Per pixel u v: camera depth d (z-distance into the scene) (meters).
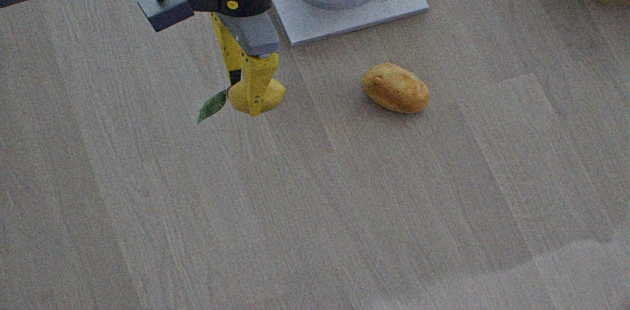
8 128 1.387
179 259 1.324
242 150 1.375
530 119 1.390
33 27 1.439
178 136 1.382
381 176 1.362
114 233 1.336
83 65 1.418
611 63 1.419
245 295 1.308
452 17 1.442
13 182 1.360
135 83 1.409
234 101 1.163
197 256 1.326
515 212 1.345
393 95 1.344
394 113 1.393
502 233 1.335
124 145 1.378
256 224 1.340
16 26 1.440
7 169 1.366
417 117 1.391
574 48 1.426
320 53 1.423
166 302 1.305
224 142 1.379
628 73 1.413
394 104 1.352
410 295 1.308
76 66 1.418
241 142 1.379
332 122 1.388
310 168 1.366
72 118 1.391
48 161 1.370
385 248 1.329
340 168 1.366
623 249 1.327
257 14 1.069
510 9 1.447
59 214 1.345
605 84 1.408
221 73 1.413
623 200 1.350
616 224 1.339
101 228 1.338
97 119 1.391
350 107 1.396
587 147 1.376
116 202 1.351
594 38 1.432
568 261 1.322
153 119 1.390
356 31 1.435
